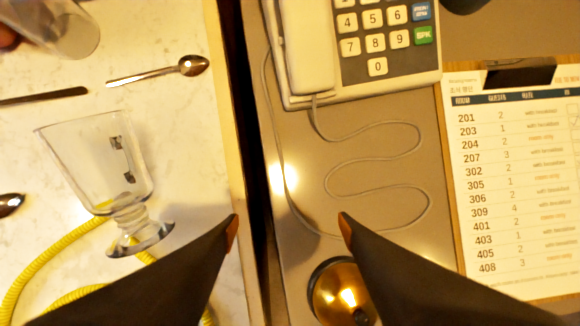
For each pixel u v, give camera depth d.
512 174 0.317
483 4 0.309
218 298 0.318
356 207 0.301
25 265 0.300
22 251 0.301
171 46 0.330
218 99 0.334
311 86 0.248
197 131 0.327
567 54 0.335
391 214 0.304
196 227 0.320
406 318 0.063
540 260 0.314
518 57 0.329
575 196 0.323
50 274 0.302
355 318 0.232
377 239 0.102
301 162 0.298
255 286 0.324
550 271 0.314
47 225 0.305
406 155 0.306
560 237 0.318
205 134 0.328
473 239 0.307
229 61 0.425
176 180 0.321
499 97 0.321
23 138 0.308
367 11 0.267
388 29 0.276
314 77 0.246
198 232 0.320
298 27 0.231
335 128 0.304
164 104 0.325
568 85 0.331
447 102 0.314
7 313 0.288
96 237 0.309
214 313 0.316
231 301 0.319
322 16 0.232
